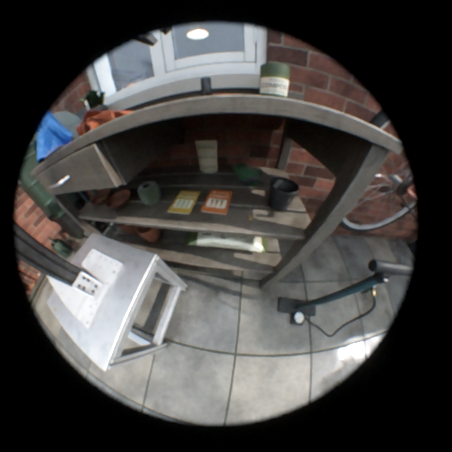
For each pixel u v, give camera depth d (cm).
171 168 65.8
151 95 39.1
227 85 35.2
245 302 68.4
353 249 81.7
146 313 64.8
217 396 34.6
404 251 65.7
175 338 55.9
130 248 43.1
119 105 41.2
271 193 35.8
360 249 80.3
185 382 39.7
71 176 22.0
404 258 61.2
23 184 44.7
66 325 21.7
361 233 86.2
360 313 49.0
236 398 33.2
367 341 35.6
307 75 27.5
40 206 66.4
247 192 46.0
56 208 76.0
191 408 29.6
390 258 66.7
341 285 65.1
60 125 24.4
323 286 67.6
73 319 23.7
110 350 20.4
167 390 35.8
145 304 68.6
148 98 40.0
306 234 31.1
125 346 49.8
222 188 48.5
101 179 22.1
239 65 33.0
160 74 37.3
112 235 108.8
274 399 30.2
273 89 26.7
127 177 25.5
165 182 55.3
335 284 66.6
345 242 87.5
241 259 58.9
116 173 22.6
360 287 24.9
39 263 16.3
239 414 26.8
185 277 81.0
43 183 25.2
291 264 40.8
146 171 67.2
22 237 12.4
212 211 39.5
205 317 63.9
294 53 22.3
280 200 34.4
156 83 40.5
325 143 22.3
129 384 34.7
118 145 20.9
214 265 57.7
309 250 32.6
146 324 60.3
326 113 9.4
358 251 79.5
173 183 53.9
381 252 73.2
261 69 24.2
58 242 81.6
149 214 41.1
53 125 21.8
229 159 65.0
